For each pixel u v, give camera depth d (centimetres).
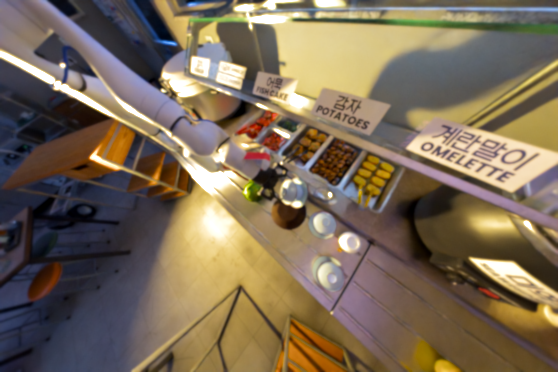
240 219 65.0
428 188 50.8
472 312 38.5
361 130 23.2
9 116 179.5
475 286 32.5
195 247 147.2
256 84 33.7
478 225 27.7
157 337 116.9
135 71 248.5
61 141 112.3
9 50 16.4
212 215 160.5
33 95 185.3
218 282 128.0
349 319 42.9
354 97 22.9
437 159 18.7
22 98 180.3
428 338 37.8
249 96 35.4
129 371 109.5
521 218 16.1
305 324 103.7
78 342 126.1
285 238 57.6
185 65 50.0
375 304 43.3
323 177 62.7
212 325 114.0
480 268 29.1
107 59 19.8
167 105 24.8
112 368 112.4
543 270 21.5
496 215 25.7
